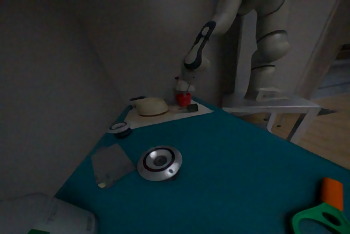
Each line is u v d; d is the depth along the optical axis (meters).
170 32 0.855
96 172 0.238
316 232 0.135
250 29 0.716
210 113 0.527
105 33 0.798
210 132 0.376
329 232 0.133
